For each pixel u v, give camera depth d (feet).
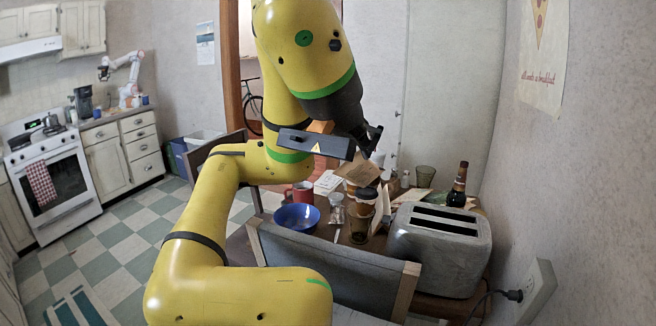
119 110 7.018
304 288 1.089
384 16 5.407
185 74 8.581
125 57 7.578
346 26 5.835
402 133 4.090
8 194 3.452
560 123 1.342
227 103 8.071
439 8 3.205
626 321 0.403
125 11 7.315
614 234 0.643
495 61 3.140
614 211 0.677
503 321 1.536
